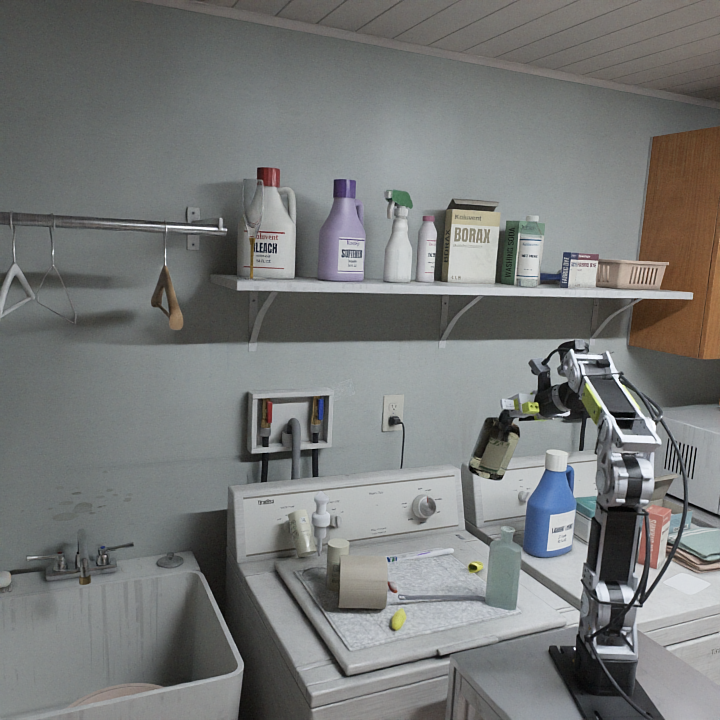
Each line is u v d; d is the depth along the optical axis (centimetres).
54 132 159.5
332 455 204.1
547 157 217.2
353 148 190.2
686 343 221.3
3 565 171.5
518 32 177.0
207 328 182.2
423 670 132.7
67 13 156.4
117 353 173.9
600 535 114.9
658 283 217.3
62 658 167.0
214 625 159.4
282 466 198.1
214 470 189.8
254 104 177.1
